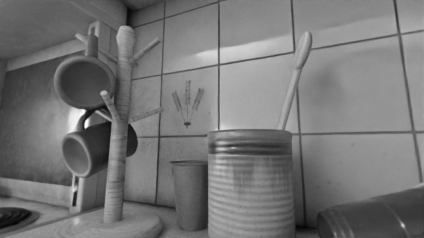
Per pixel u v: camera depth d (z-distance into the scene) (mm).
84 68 284
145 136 503
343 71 348
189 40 490
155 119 497
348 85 342
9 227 361
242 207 232
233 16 450
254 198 231
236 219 233
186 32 497
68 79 277
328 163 337
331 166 335
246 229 228
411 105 305
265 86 398
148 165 486
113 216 306
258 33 420
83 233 270
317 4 381
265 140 241
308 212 339
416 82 306
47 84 600
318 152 345
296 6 396
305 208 342
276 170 240
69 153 328
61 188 509
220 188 250
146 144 497
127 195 499
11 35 561
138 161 500
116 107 331
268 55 405
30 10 457
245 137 242
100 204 468
